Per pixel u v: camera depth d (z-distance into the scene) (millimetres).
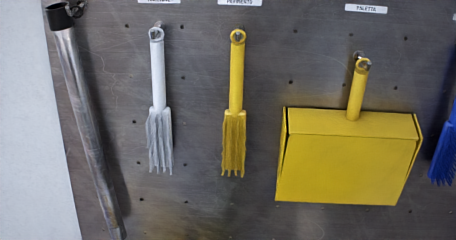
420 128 942
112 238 1093
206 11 848
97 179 999
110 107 969
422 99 907
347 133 882
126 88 943
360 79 846
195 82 926
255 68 901
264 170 1026
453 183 1009
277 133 974
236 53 835
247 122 965
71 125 999
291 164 947
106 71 926
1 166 1132
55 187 1154
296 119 909
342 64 882
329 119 909
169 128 903
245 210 1089
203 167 1033
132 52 901
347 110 902
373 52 864
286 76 905
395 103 917
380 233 1101
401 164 924
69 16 795
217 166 1029
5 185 1164
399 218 1072
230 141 912
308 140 898
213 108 954
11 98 1025
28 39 947
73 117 988
